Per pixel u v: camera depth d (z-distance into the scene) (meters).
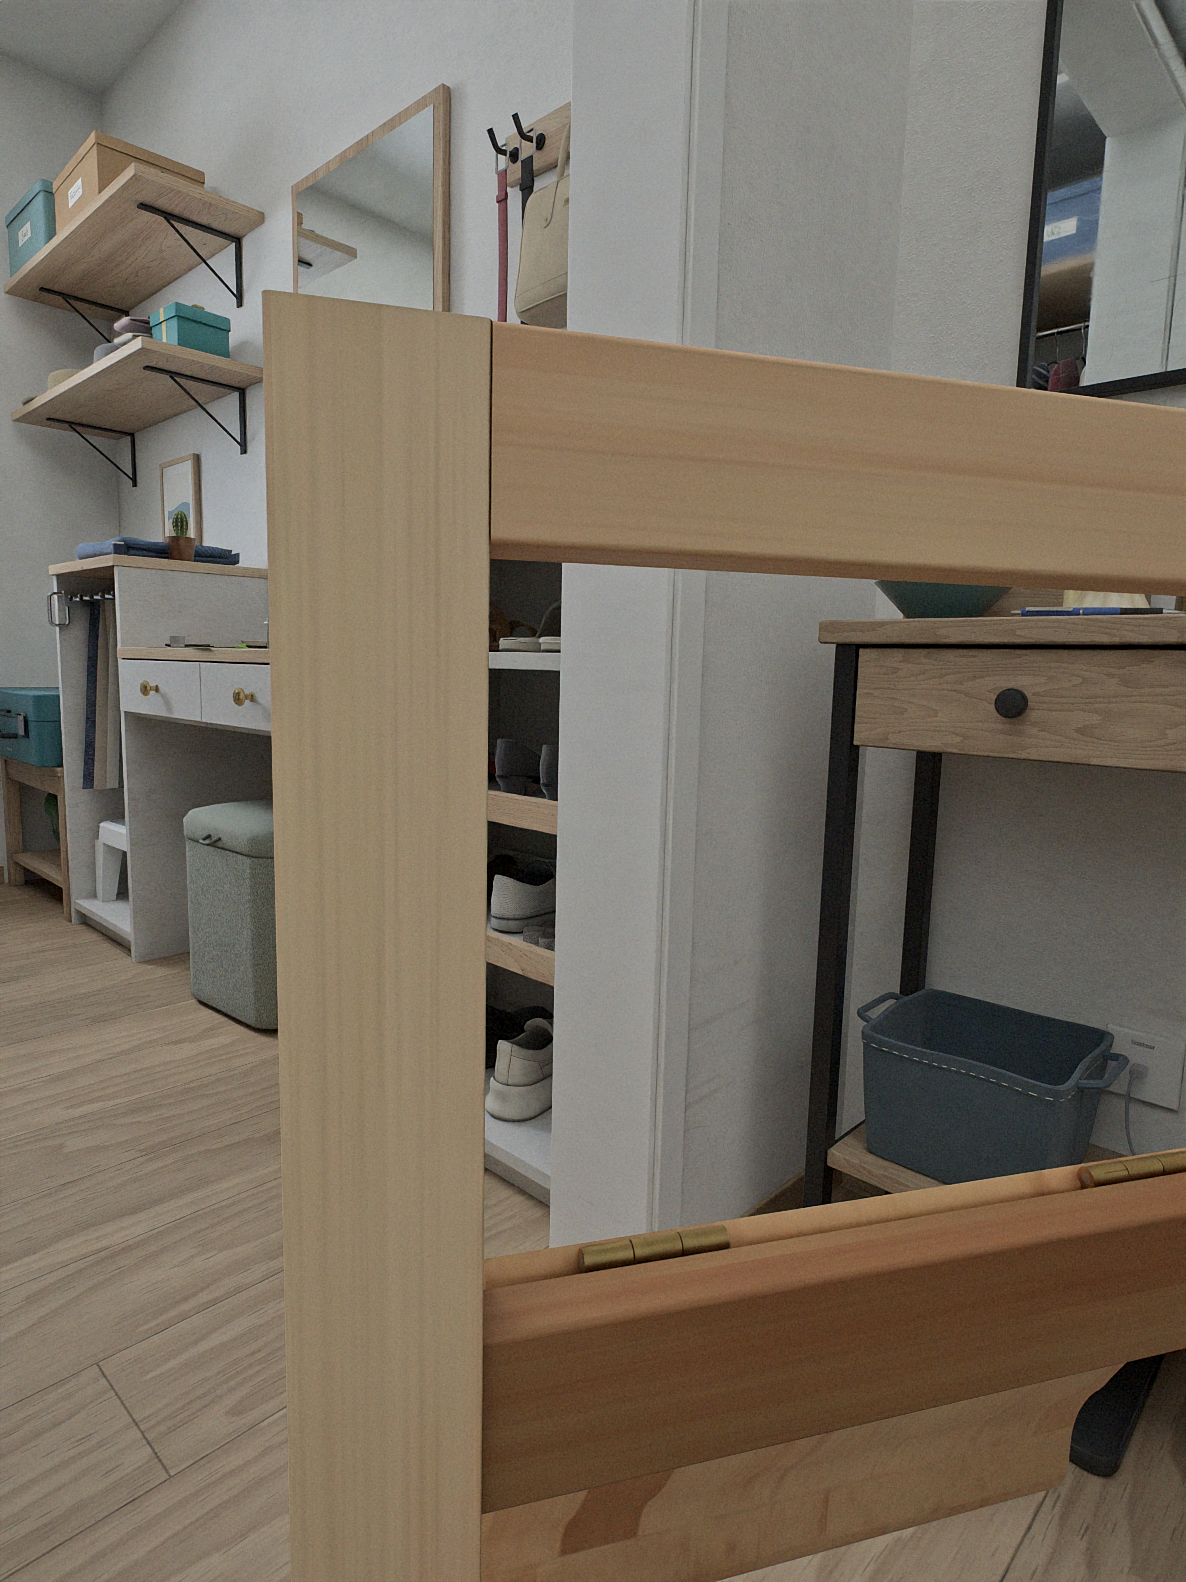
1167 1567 0.773
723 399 0.117
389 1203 0.119
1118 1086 1.072
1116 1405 0.940
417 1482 0.126
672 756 0.948
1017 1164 0.922
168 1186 1.292
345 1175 0.117
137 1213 1.229
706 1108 1.078
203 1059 1.700
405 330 0.106
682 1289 0.140
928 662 0.919
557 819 1.152
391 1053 0.117
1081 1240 0.157
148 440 2.861
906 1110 0.999
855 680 0.980
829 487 0.123
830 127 1.043
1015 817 1.140
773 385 0.119
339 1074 0.115
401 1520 0.126
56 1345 0.992
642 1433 0.137
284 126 2.175
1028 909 1.138
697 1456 0.141
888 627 0.933
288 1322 0.118
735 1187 1.145
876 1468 0.222
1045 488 0.132
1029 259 1.058
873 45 1.090
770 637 1.068
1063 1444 0.240
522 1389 0.131
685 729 0.955
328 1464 0.122
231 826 1.811
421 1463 0.126
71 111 2.854
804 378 0.120
